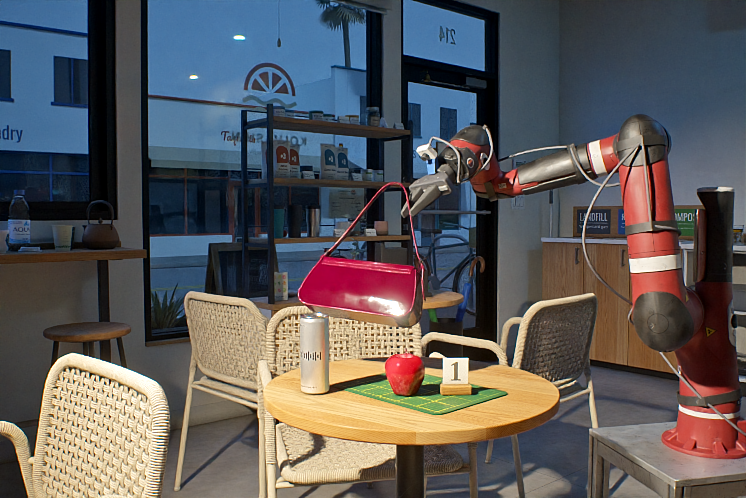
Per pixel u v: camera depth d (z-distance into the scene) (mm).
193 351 2729
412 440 1117
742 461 1478
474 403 1270
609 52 5180
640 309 1451
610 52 5174
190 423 3562
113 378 1288
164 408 1139
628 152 1456
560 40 5512
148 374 3410
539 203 5420
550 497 2639
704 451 1520
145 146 3376
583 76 5364
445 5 4734
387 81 4351
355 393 1354
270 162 3442
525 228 5316
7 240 2746
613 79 5165
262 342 2373
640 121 1457
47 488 1414
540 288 5470
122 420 1259
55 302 3108
